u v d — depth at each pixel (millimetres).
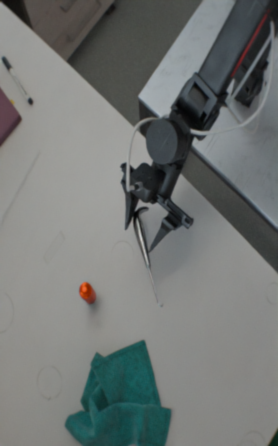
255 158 1015
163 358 913
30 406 896
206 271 949
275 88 1051
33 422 888
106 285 946
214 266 950
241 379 901
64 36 1835
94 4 1898
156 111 1042
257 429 878
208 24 1090
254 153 1017
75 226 973
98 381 891
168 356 914
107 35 2093
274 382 897
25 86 1046
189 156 1959
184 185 988
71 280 950
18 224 976
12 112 1009
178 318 930
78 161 1003
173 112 765
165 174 814
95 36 2094
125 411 869
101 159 1003
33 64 1059
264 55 854
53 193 989
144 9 2121
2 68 1059
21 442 879
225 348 915
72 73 1050
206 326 925
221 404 891
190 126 777
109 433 852
